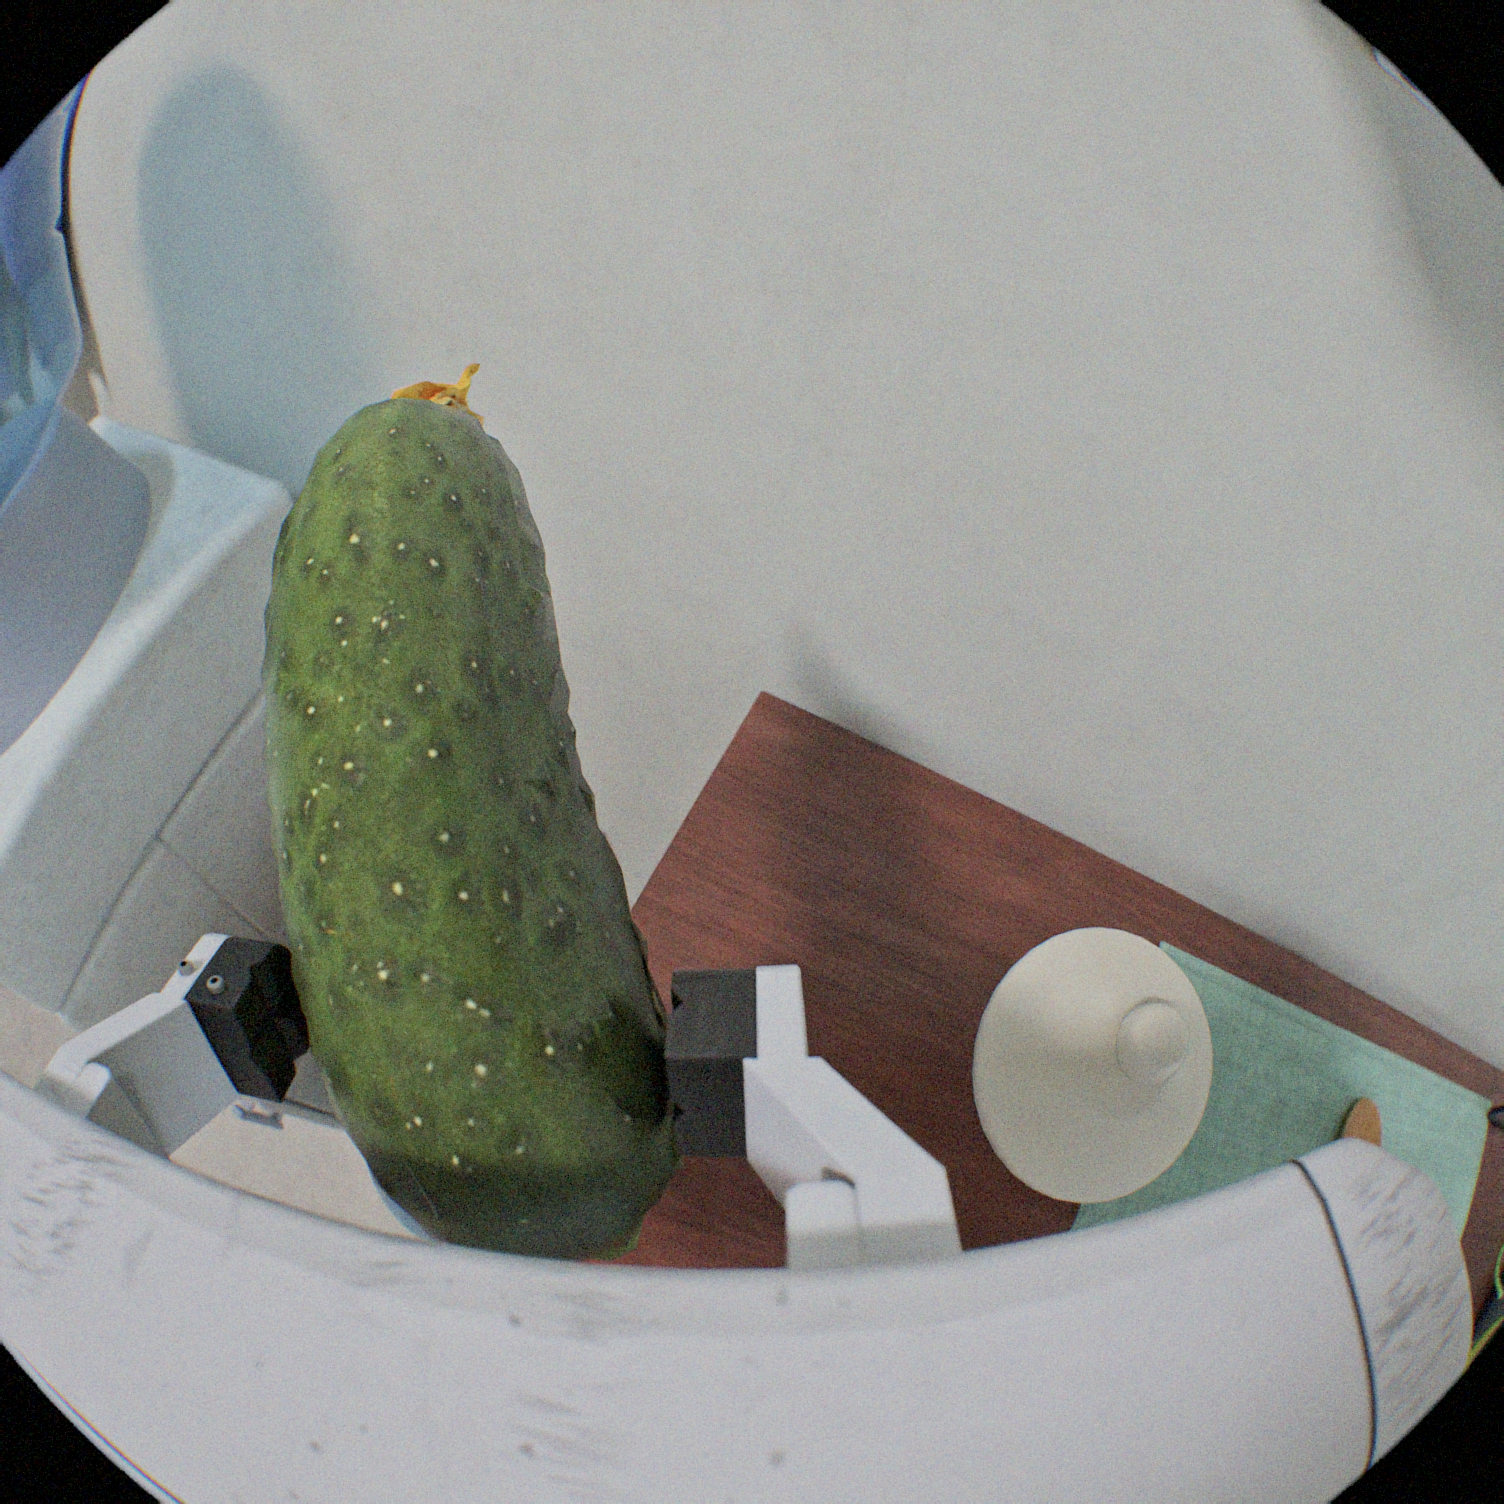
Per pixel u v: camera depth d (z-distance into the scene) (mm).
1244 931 318
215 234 267
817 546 304
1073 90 122
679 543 337
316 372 339
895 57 135
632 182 202
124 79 131
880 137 161
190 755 343
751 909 303
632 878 680
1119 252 158
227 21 122
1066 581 260
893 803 334
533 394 300
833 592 320
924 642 318
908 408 237
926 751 372
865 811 330
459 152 205
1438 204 71
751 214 199
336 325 304
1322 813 269
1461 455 129
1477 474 128
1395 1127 258
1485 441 118
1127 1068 155
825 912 306
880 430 249
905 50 132
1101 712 299
